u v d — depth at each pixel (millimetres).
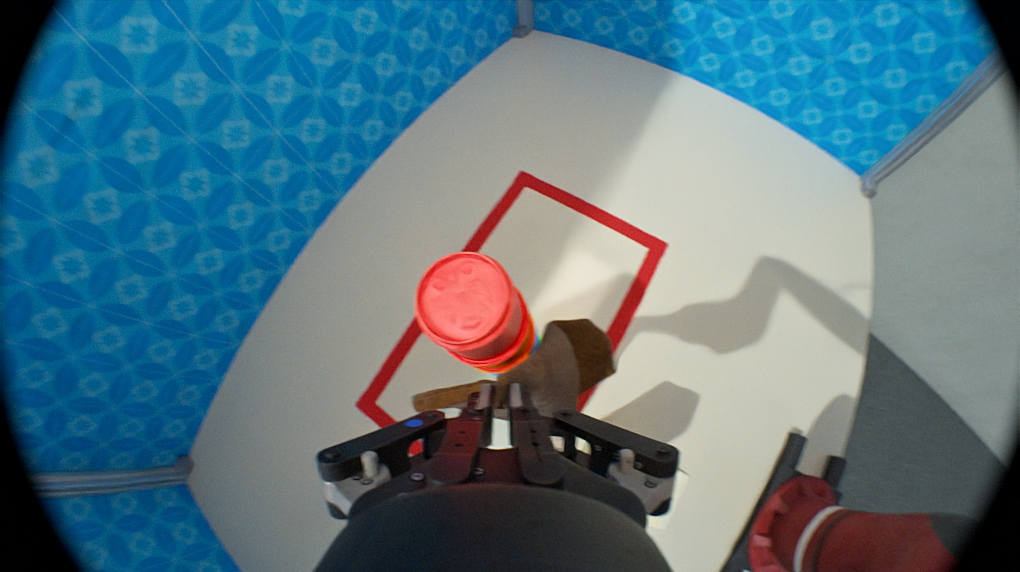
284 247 575
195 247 379
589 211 588
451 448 85
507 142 678
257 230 494
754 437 395
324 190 608
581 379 469
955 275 501
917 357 856
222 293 465
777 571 256
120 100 174
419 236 605
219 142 348
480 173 650
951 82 199
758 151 614
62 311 163
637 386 459
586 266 546
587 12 731
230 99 329
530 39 861
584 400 461
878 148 459
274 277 580
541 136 676
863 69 364
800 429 381
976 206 331
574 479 76
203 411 480
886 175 464
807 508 263
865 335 415
